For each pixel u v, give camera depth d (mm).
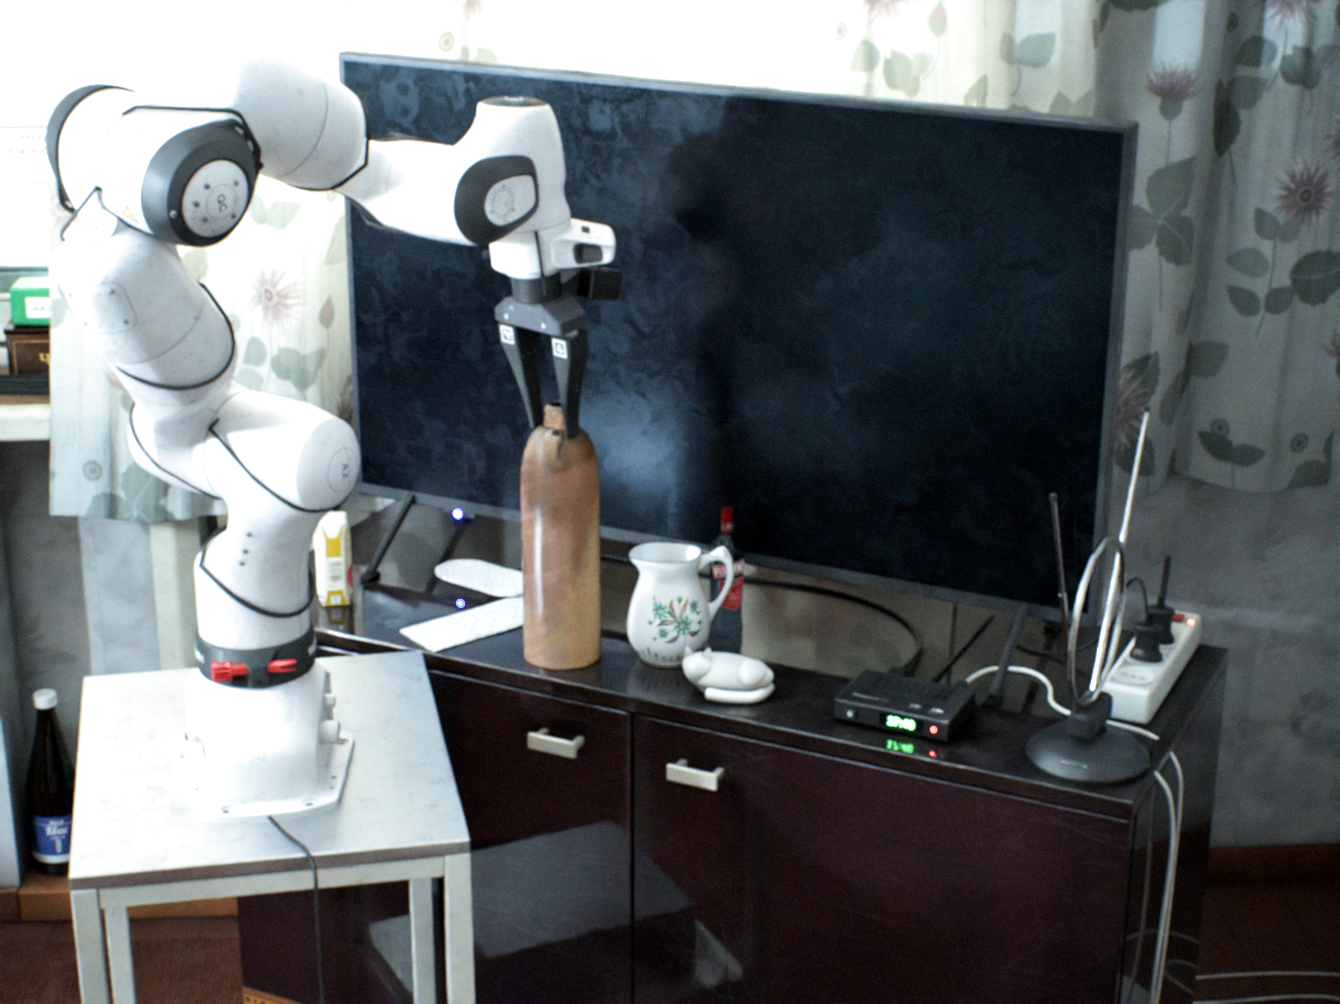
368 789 2280
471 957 2232
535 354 2498
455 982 2239
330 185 2147
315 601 2749
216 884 2150
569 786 2584
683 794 2519
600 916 2625
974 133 2401
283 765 2226
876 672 2505
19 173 3092
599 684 2534
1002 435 2497
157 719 2425
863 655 2610
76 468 3086
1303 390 3193
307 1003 2877
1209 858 3542
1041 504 2503
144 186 1945
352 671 2541
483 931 2710
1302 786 3527
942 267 2465
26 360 3173
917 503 2569
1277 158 3058
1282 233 3092
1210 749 2627
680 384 2654
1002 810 2349
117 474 3077
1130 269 3103
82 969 2151
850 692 2457
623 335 2666
